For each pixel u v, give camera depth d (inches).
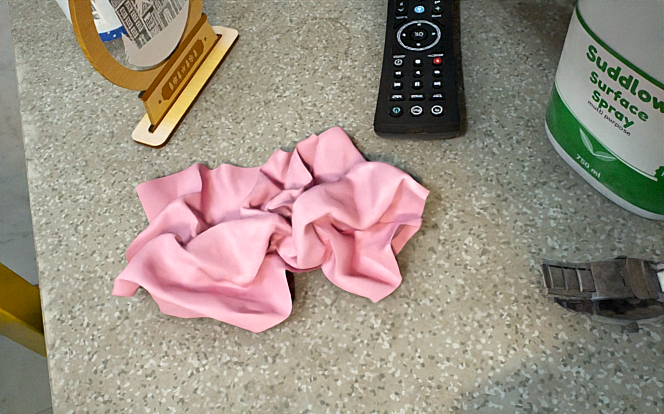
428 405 11.58
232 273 12.80
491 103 15.46
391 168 12.71
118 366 12.94
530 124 14.92
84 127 17.10
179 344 13.02
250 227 12.56
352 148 14.63
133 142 16.51
